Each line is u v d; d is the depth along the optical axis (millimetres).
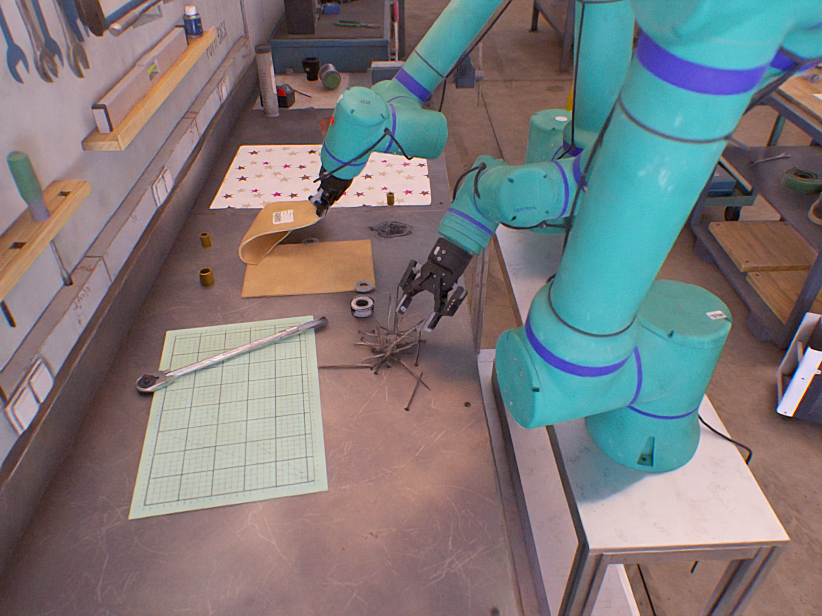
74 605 847
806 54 621
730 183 3280
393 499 979
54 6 1020
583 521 1009
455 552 907
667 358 954
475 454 1048
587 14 1245
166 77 1458
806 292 2333
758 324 2649
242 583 871
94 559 900
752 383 2452
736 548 994
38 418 1057
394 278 1454
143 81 1357
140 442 1070
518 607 1614
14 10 968
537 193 1025
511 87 5205
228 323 1325
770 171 2774
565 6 6195
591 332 832
